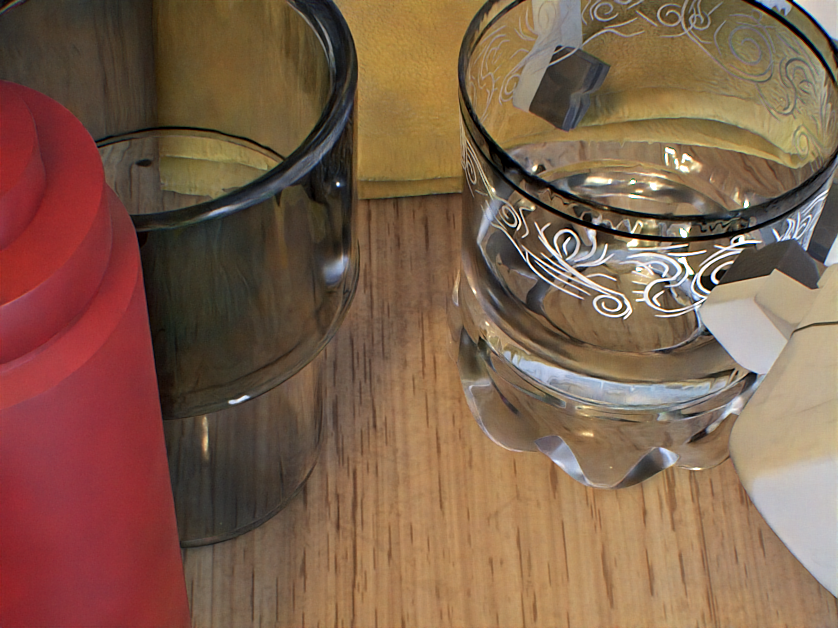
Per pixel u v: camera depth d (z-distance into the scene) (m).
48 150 0.264
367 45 0.504
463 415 0.450
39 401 0.260
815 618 0.420
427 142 0.486
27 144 0.252
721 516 0.436
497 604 0.420
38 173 0.255
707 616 0.420
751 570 0.427
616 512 0.435
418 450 0.444
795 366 0.274
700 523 0.434
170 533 0.321
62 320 0.258
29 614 0.298
